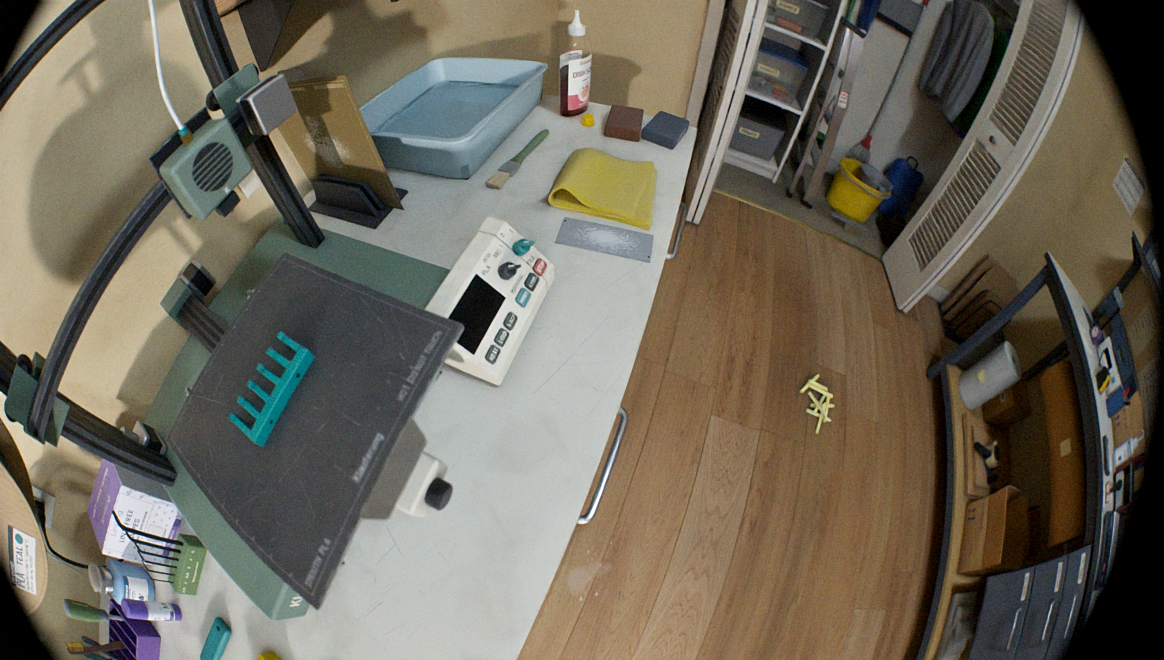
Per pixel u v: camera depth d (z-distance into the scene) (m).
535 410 0.374
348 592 0.265
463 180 0.570
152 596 0.185
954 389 0.957
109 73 0.130
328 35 0.463
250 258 0.401
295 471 0.210
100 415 0.238
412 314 0.279
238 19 0.286
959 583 0.539
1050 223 0.588
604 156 0.566
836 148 1.775
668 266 1.457
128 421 0.295
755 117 1.598
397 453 0.222
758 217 1.637
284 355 0.258
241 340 0.264
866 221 1.692
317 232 0.396
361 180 0.494
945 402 0.980
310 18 0.407
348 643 0.235
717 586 0.847
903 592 0.703
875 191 1.447
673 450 1.077
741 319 1.326
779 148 1.758
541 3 1.084
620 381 0.391
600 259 0.479
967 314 1.150
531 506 0.324
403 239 0.502
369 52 0.574
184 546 0.226
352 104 0.357
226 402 0.232
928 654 0.427
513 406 0.376
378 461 0.219
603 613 0.826
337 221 0.529
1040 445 0.555
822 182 1.857
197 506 0.229
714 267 1.460
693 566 0.886
